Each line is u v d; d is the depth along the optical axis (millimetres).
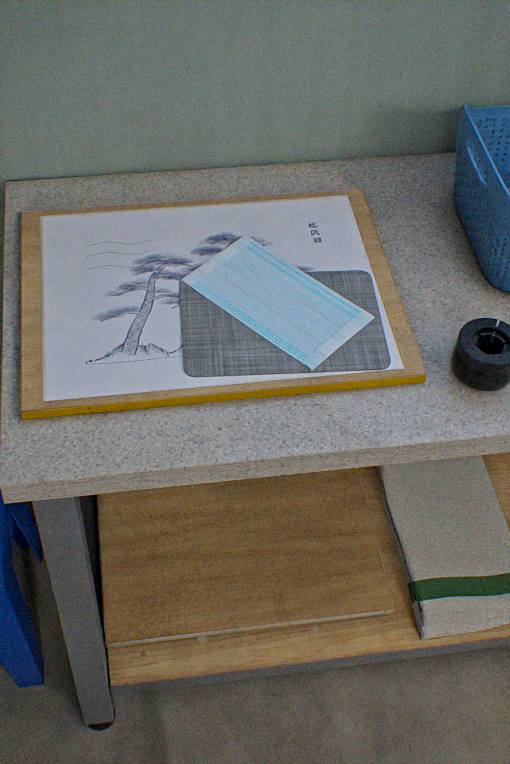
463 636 1307
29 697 1377
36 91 1064
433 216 1117
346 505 1419
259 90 1103
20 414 915
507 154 1119
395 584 1353
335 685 1403
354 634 1303
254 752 1338
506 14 1076
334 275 1028
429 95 1141
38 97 1070
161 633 1282
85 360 944
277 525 1394
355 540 1382
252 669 1287
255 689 1395
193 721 1363
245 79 1090
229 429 911
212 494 1424
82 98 1078
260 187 1140
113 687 1266
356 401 938
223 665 1269
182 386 927
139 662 1268
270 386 931
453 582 1334
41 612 1461
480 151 990
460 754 1345
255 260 1038
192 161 1163
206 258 1042
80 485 881
